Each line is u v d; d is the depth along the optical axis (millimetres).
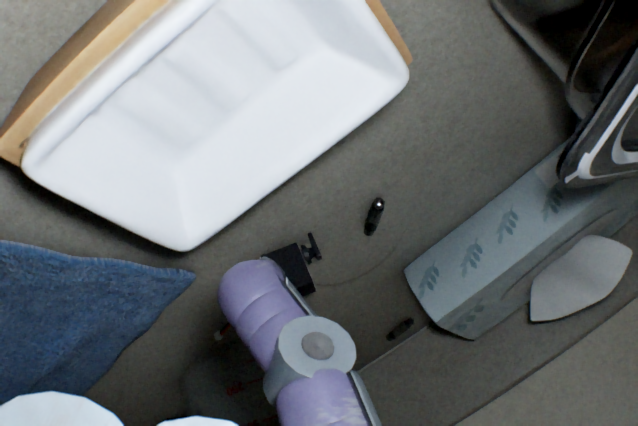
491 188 402
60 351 303
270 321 137
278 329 136
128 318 314
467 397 518
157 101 194
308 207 323
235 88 204
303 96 211
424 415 531
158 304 321
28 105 158
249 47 195
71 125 155
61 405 59
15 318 276
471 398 516
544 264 422
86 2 177
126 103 187
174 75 191
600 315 487
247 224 311
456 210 403
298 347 131
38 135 157
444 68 283
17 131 161
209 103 207
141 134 204
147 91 190
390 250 405
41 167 163
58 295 277
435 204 383
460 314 419
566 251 425
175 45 180
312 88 210
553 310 424
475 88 306
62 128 154
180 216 220
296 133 211
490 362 521
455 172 364
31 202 231
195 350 395
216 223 219
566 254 427
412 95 288
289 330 134
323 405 120
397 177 339
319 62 209
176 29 147
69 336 301
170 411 461
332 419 118
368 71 203
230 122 218
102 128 191
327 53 208
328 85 208
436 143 330
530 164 402
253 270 147
